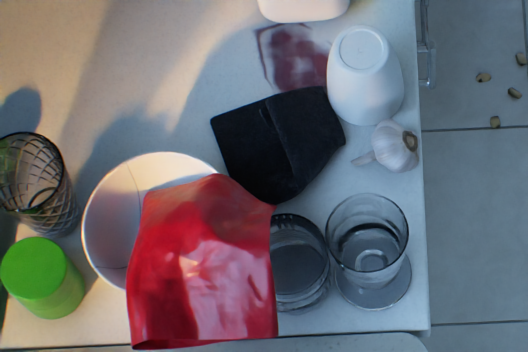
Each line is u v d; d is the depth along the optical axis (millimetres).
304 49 1658
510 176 2566
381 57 1537
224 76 1650
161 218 1511
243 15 1671
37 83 1647
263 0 1599
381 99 1581
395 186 1613
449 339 2484
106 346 1559
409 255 1591
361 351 1557
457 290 2508
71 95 1643
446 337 2485
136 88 1645
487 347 2481
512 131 2590
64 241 1595
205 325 1481
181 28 1666
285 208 1606
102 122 1634
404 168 1582
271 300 1464
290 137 1593
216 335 1475
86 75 1650
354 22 1668
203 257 1479
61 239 1596
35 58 1655
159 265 1483
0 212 1604
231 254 1469
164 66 1653
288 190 1587
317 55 1656
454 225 2541
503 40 2639
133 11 1672
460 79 2618
